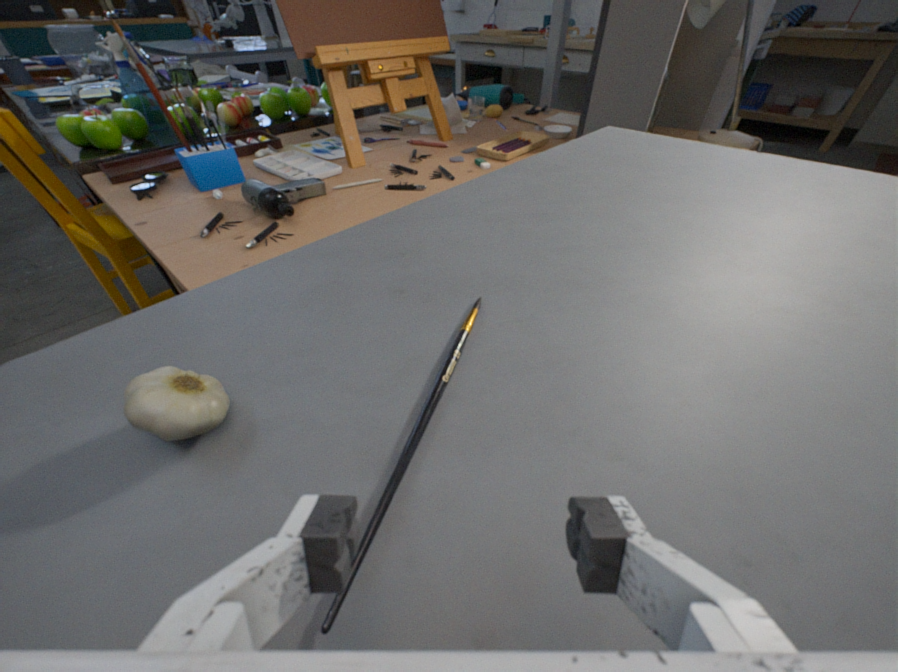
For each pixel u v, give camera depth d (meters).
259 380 0.249
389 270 0.351
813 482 0.195
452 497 0.190
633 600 0.087
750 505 0.186
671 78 1.164
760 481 0.196
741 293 0.322
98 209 1.427
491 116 1.352
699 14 0.932
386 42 0.898
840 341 0.276
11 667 0.052
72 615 0.154
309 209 0.769
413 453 0.202
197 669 0.052
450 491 0.192
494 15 3.024
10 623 0.152
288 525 0.089
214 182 0.846
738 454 0.207
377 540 0.175
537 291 0.325
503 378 0.250
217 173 0.841
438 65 3.062
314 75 6.034
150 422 0.188
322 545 0.087
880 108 3.328
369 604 0.156
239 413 0.229
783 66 3.801
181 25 3.573
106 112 1.348
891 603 0.156
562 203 0.466
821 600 0.157
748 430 0.219
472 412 0.229
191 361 0.263
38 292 1.836
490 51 2.568
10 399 0.238
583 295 0.320
